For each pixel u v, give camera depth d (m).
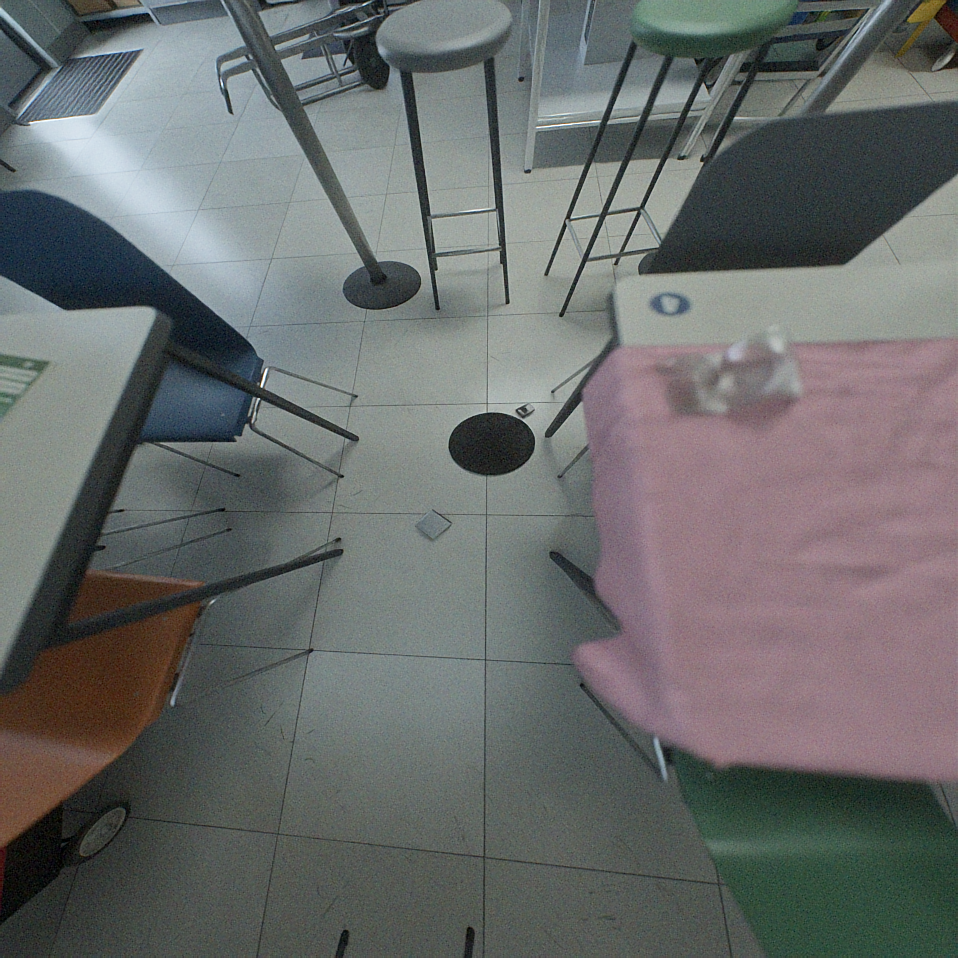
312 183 1.684
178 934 0.747
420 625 0.923
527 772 0.790
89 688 0.545
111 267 0.541
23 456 0.366
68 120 2.169
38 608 0.313
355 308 1.360
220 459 1.168
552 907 0.707
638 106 1.291
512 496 1.026
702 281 0.365
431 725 0.840
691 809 0.424
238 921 0.745
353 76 2.027
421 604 0.942
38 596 0.313
